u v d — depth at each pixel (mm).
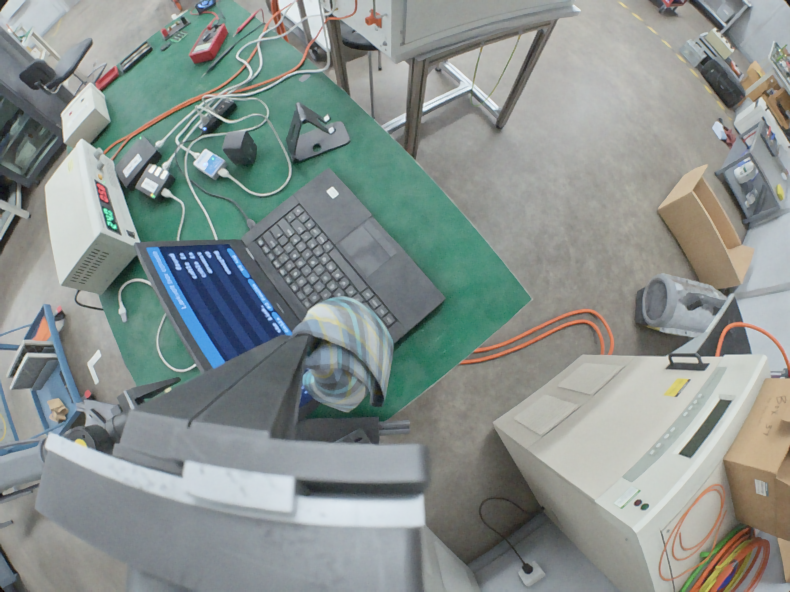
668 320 1060
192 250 442
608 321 1338
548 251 1376
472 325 575
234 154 560
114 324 560
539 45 881
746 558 255
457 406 1280
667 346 1325
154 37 693
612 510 411
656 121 1530
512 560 1034
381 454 54
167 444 54
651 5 1842
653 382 676
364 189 606
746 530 284
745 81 1402
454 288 583
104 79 664
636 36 1685
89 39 1003
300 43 1538
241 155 565
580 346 1320
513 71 1528
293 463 51
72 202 447
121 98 651
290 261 562
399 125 1369
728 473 336
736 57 1895
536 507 1216
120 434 370
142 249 358
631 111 1528
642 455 484
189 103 634
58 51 1709
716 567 260
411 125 975
